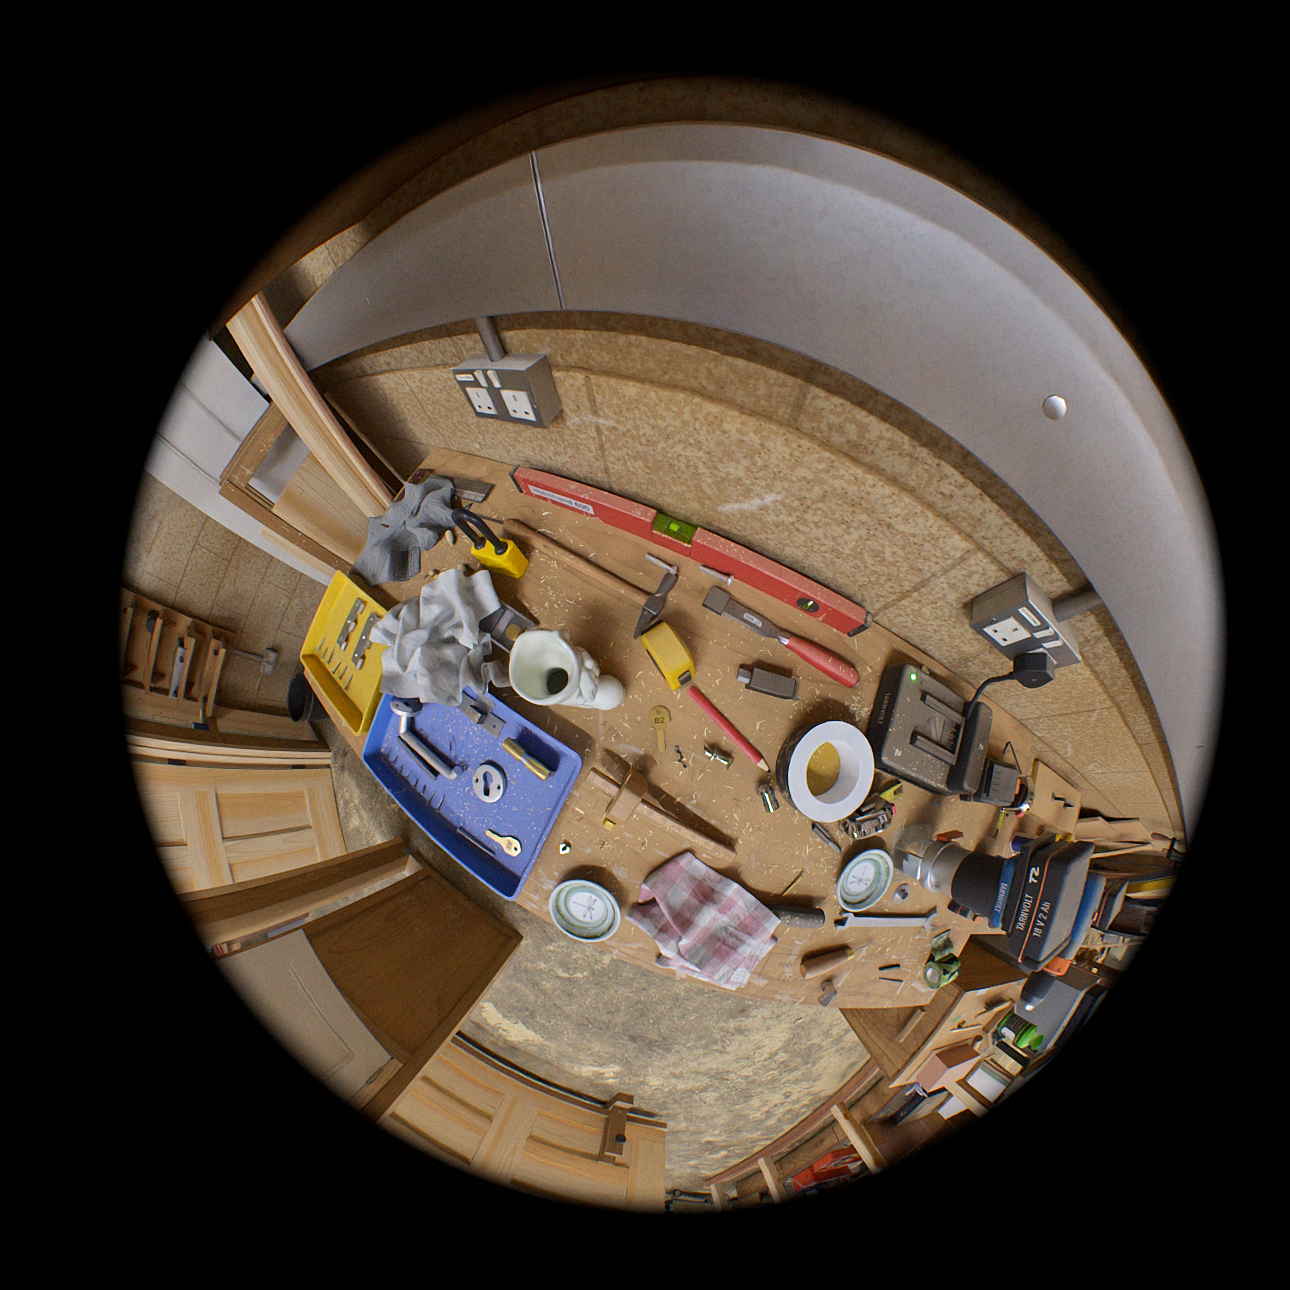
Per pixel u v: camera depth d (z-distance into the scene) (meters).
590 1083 0.668
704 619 0.418
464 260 0.080
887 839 0.338
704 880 0.324
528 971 0.918
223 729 0.523
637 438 0.327
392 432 0.523
